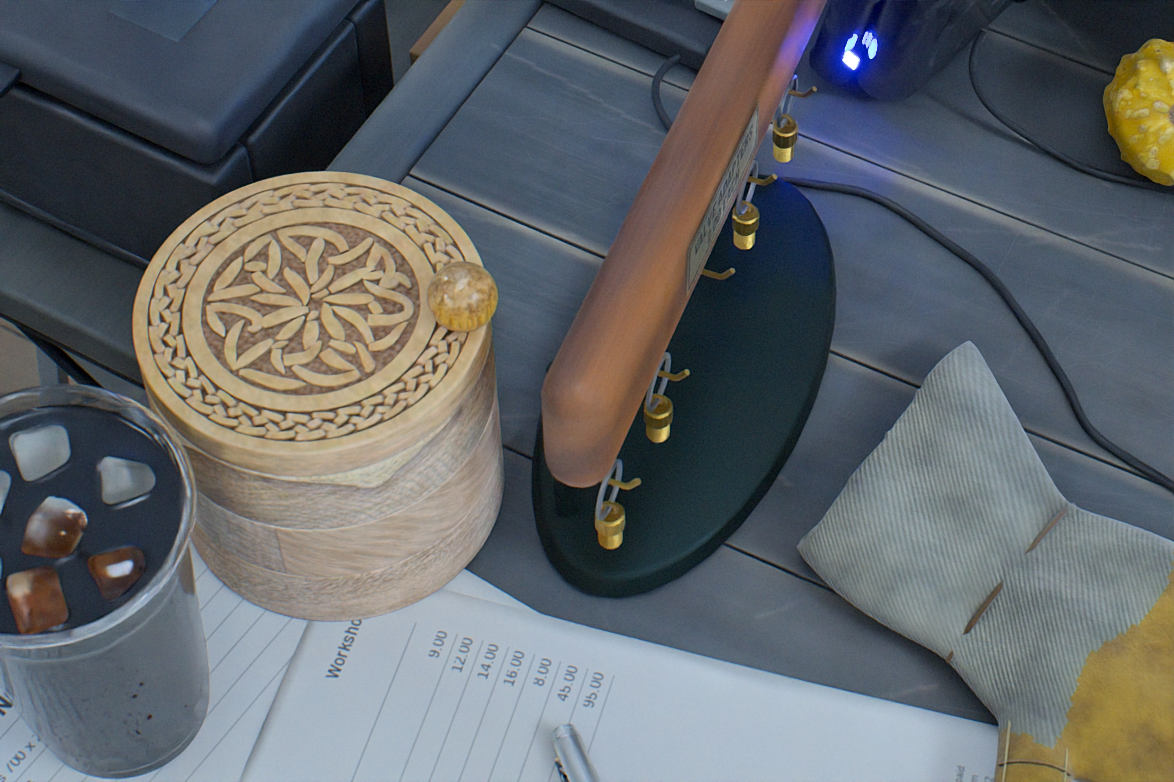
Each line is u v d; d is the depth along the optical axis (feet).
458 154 3.131
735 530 2.728
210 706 2.480
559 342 2.919
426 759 2.465
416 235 2.564
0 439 2.249
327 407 2.377
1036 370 2.966
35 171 3.322
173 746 2.394
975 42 3.201
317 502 2.395
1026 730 2.488
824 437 2.856
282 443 2.336
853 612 2.674
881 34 3.118
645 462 2.745
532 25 3.328
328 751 2.457
